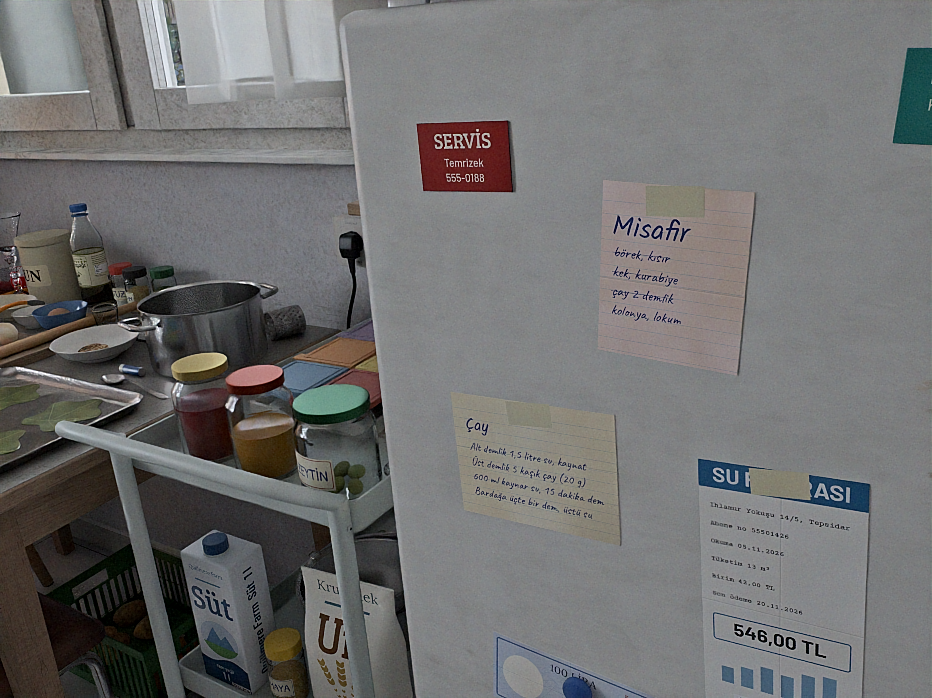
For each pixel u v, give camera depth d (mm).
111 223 1845
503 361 601
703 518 556
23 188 1977
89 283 1779
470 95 545
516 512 640
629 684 637
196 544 1102
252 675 1107
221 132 1623
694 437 541
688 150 483
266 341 1450
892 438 476
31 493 1078
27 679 1147
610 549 605
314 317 1611
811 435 500
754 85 453
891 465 481
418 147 579
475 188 564
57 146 1906
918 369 457
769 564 542
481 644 708
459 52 539
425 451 670
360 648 874
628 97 491
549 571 642
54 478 1102
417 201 594
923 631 503
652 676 623
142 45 1628
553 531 627
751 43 447
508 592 672
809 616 539
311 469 891
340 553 834
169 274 1704
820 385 487
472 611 701
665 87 478
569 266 548
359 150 607
